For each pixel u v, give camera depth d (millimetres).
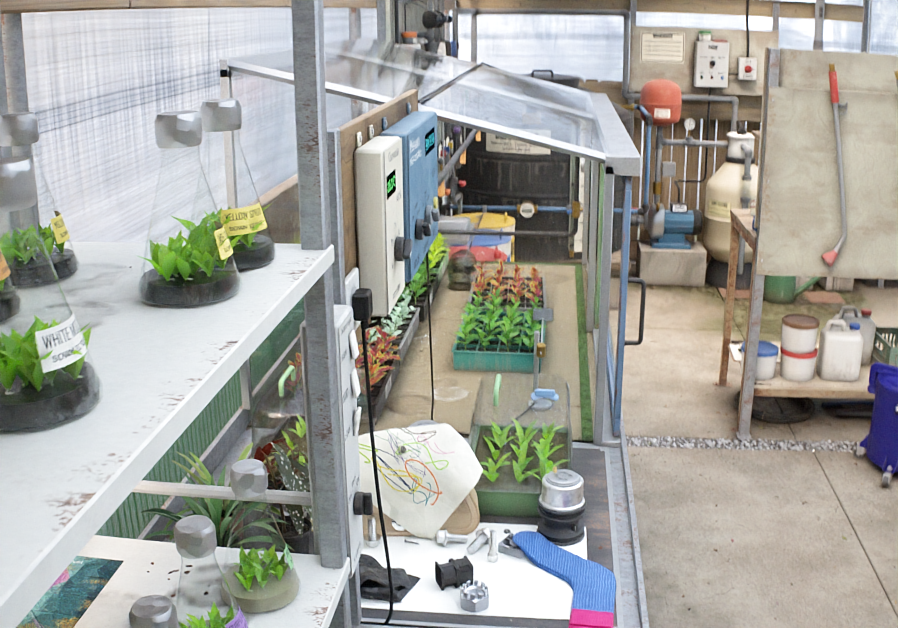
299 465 1632
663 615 2825
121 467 572
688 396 4467
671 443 3995
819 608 2817
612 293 5750
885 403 3538
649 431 4102
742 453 3876
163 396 680
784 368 4051
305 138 1055
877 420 3595
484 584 1546
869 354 4190
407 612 1526
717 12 6215
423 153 1686
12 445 598
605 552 1693
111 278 989
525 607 1534
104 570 1206
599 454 2075
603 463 2033
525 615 1513
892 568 3004
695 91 6311
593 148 2705
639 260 6282
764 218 3716
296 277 983
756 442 3982
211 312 871
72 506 523
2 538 486
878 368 3649
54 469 567
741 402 4035
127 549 1259
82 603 1132
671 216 6198
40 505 523
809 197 3668
